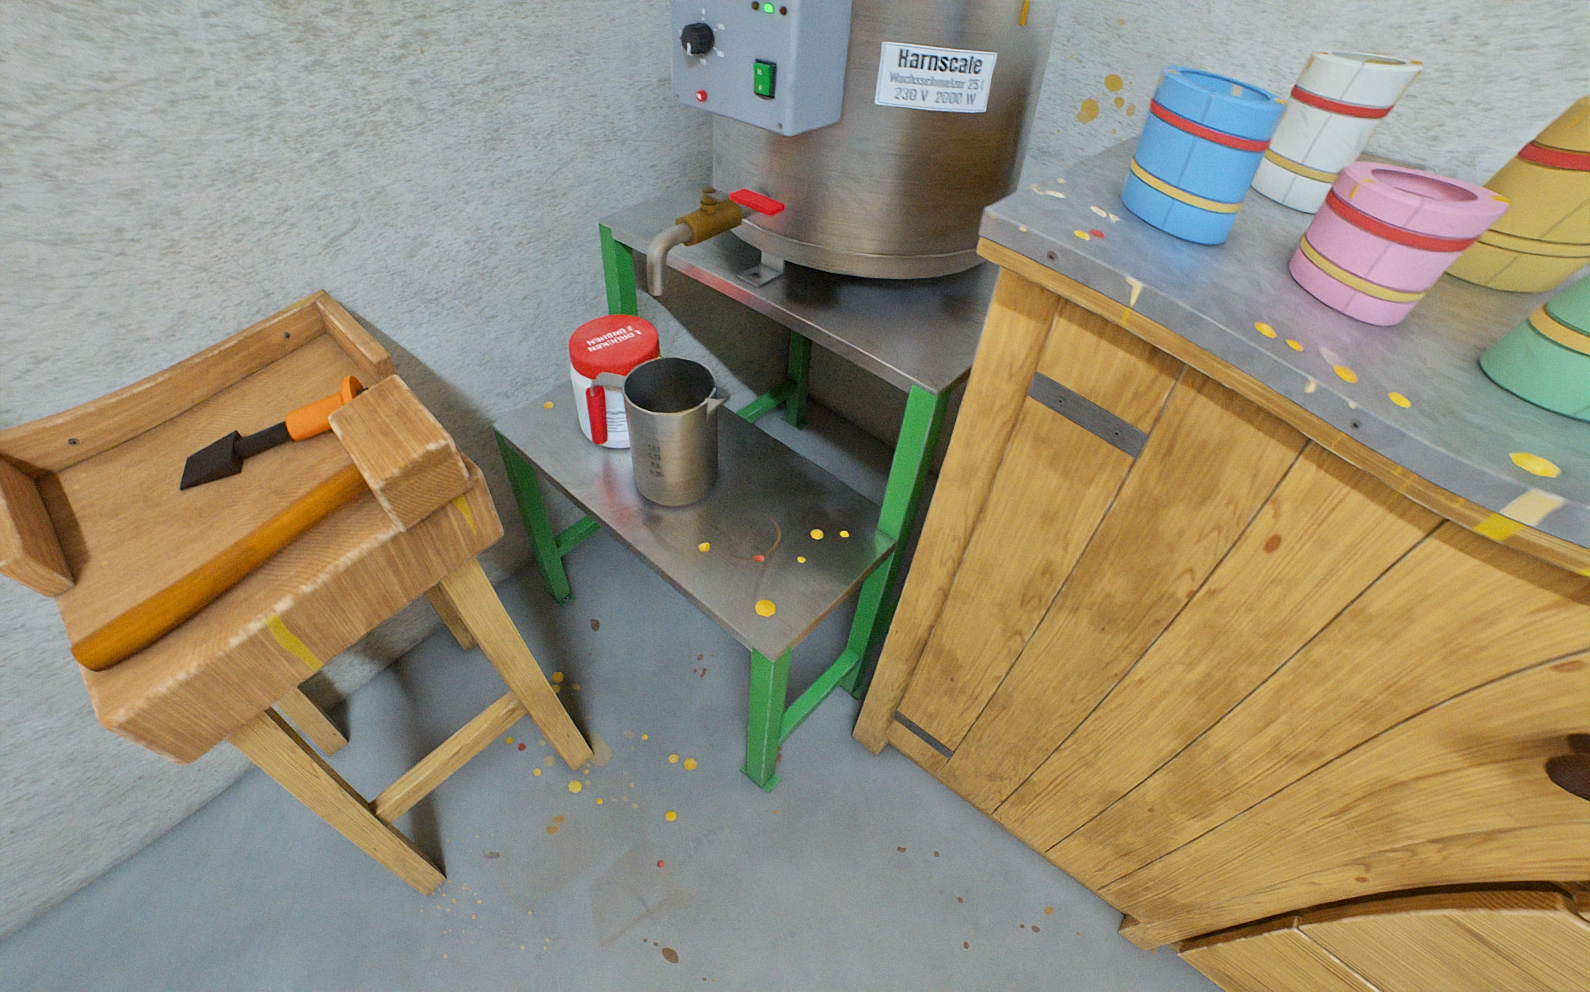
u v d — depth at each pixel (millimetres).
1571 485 271
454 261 801
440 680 1075
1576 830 374
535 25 685
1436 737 380
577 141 833
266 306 637
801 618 732
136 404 543
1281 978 626
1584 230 386
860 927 868
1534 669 324
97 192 481
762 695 774
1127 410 435
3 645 597
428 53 616
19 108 439
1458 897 444
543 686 829
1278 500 386
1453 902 445
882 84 552
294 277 646
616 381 760
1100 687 597
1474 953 451
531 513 1015
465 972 786
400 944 798
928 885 909
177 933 777
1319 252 369
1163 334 369
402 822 913
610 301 933
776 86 524
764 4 479
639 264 1054
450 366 887
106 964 755
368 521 507
